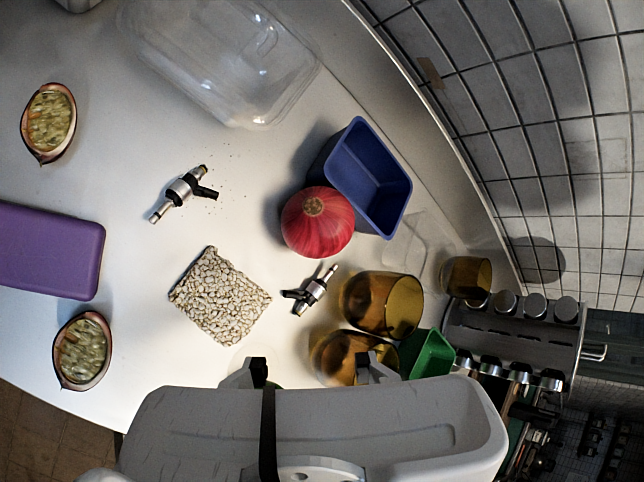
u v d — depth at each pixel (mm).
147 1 194
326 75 343
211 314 264
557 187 356
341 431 125
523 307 440
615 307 502
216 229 272
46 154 148
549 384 355
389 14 260
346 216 274
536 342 400
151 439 114
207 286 262
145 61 209
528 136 315
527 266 582
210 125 259
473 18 219
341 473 95
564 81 220
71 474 699
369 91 351
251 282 290
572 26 162
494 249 541
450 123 371
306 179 333
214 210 270
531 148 329
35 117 140
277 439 122
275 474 91
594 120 232
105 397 205
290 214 276
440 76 309
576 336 381
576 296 567
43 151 147
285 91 308
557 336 408
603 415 1806
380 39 276
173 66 227
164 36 215
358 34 275
